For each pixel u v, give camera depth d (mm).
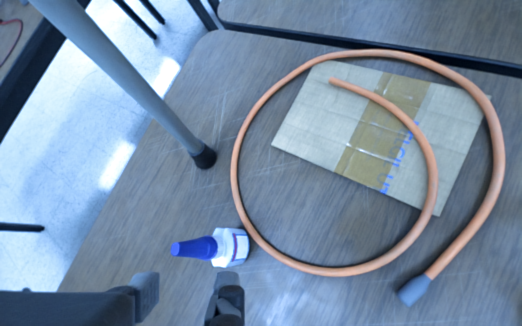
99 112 1668
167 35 1648
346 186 251
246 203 284
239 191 292
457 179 218
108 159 1494
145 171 355
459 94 234
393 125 248
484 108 218
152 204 333
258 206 278
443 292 199
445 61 262
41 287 1383
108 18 2007
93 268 337
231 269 268
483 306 187
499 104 223
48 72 2108
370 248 227
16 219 1656
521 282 183
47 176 1669
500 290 186
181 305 276
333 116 273
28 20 697
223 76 355
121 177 369
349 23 306
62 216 1493
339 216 245
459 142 222
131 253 321
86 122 1688
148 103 194
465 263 199
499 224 199
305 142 276
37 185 1681
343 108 272
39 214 1580
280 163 284
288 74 307
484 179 211
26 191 1708
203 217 299
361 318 213
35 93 2082
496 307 184
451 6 266
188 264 288
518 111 216
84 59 1950
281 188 275
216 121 335
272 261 255
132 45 1763
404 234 220
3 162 1943
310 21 329
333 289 228
